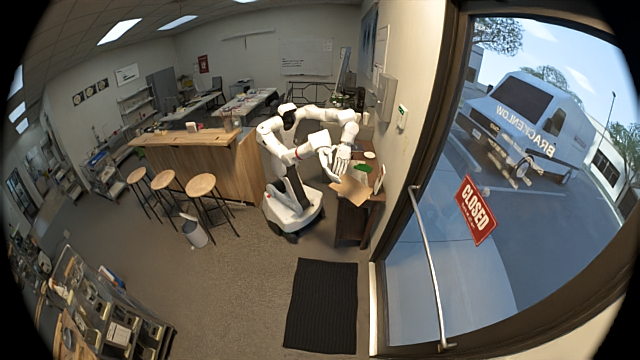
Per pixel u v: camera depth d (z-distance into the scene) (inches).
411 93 38.33
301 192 68.55
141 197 86.88
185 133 63.54
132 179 57.86
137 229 68.30
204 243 69.07
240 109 112.90
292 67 184.15
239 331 44.52
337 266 66.68
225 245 70.87
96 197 79.08
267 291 57.66
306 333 46.58
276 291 58.00
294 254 70.51
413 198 36.36
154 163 77.51
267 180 104.88
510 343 6.16
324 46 166.76
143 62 120.11
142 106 139.62
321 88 196.33
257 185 87.77
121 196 84.87
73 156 58.08
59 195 65.16
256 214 85.48
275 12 143.51
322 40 162.63
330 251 72.12
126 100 113.94
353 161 66.11
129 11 35.03
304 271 64.74
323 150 30.38
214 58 176.33
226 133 61.50
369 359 39.06
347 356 40.43
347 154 40.22
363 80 124.89
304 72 187.20
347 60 130.08
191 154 71.01
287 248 72.48
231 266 63.74
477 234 18.09
